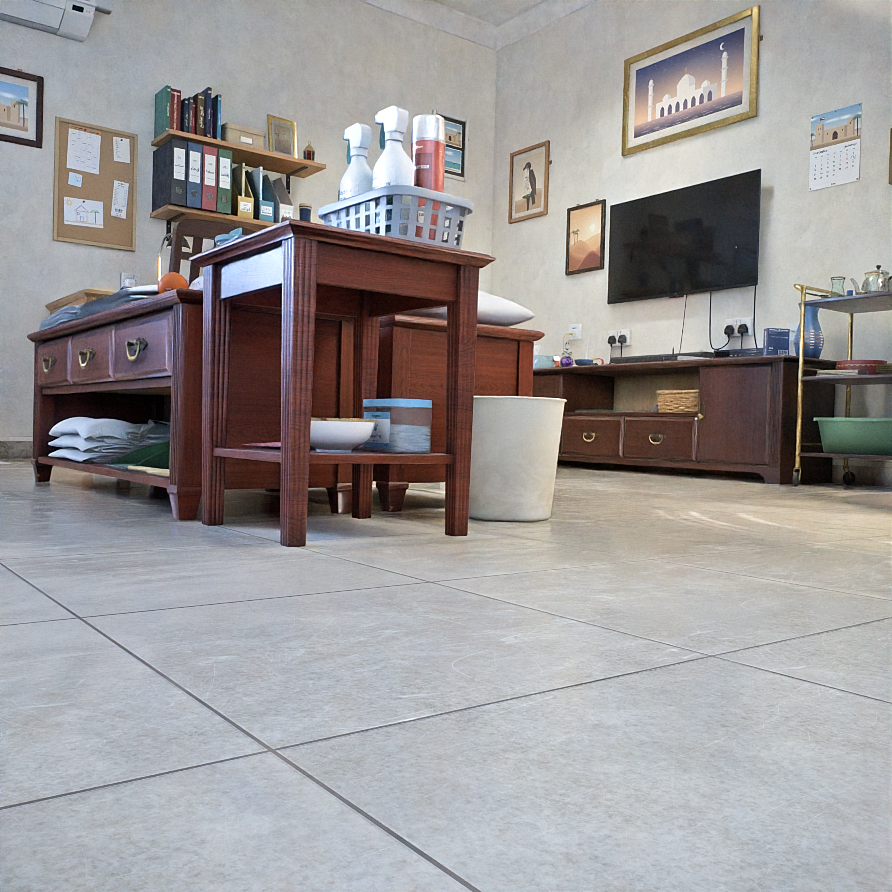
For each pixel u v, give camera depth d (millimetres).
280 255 1473
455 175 5751
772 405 3773
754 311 4286
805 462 3861
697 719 616
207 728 571
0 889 370
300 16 5067
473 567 1269
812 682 717
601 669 740
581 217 5279
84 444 2385
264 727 576
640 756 542
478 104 5863
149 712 599
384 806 461
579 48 5326
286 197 4865
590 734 579
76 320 2305
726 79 4478
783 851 423
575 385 4851
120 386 2103
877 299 3446
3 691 637
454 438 1628
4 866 389
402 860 404
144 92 4551
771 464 3777
